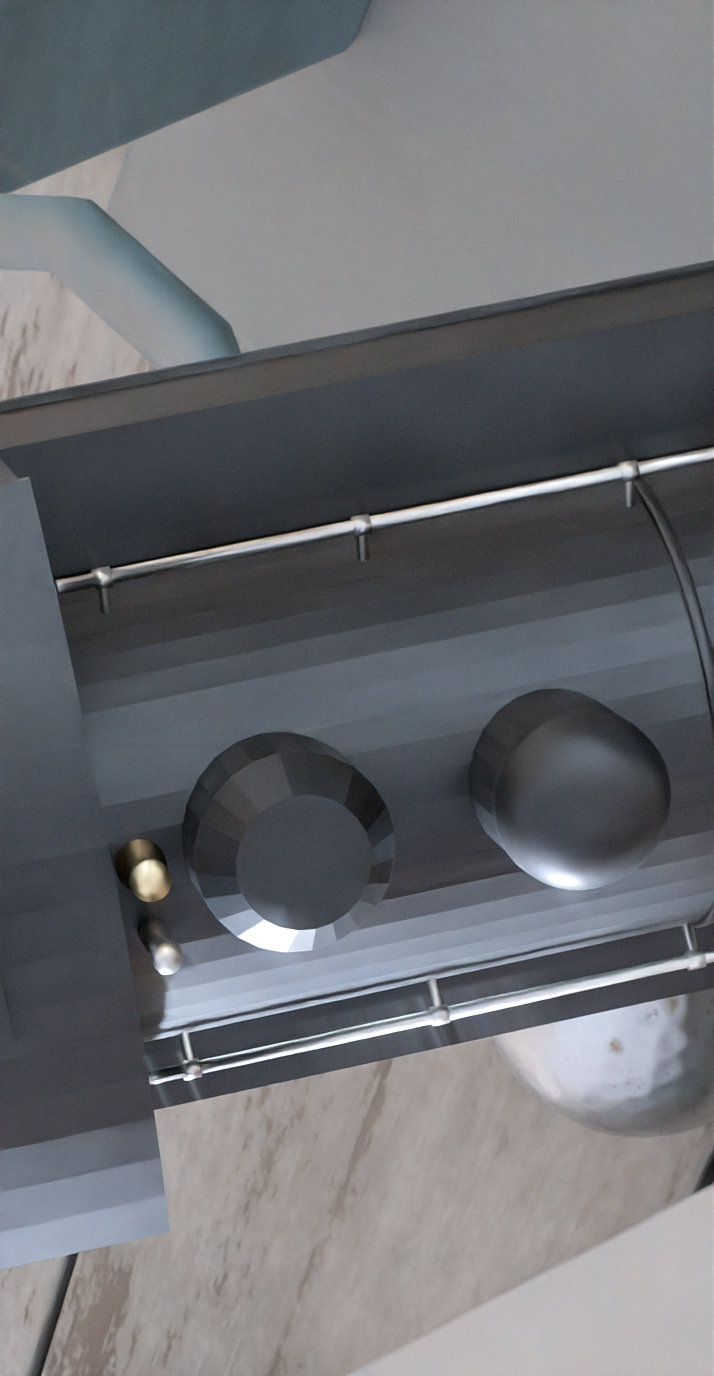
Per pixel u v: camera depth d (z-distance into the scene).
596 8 0.446
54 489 0.153
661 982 0.163
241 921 0.140
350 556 0.147
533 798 0.139
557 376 0.155
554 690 0.144
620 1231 0.550
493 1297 0.573
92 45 0.418
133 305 0.350
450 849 0.145
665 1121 0.487
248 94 0.486
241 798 0.139
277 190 0.490
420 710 0.144
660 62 0.443
